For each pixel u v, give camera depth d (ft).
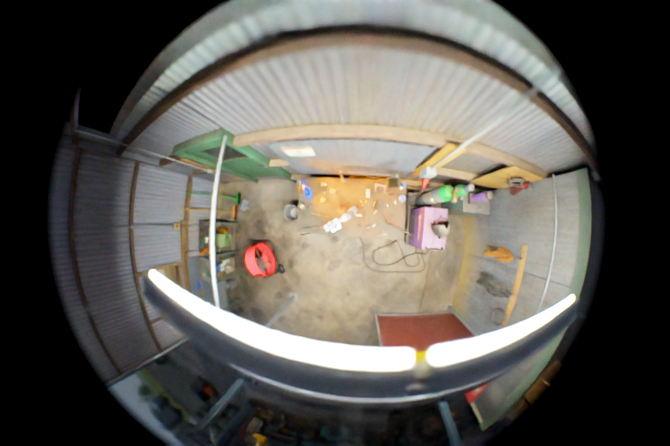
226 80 2.005
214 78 1.618
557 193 1.757
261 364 1.019
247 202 11.168
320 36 1.146
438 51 0.987
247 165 7.591
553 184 1.831
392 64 1.683
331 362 1.007
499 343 0.706
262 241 9.929
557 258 1.609
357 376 0.869
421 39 0.928
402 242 9.332
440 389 0.686
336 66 1.938
